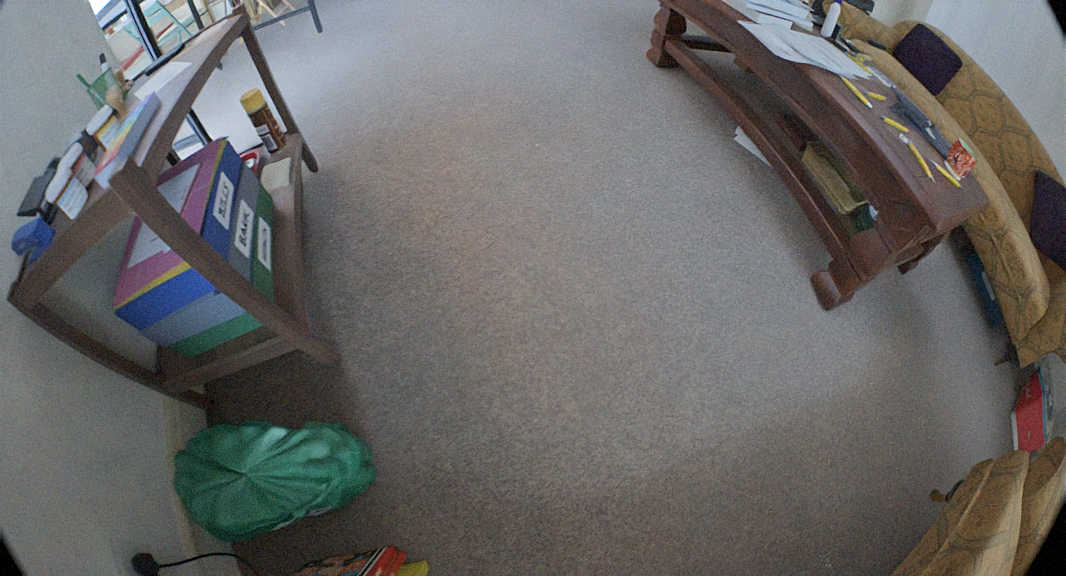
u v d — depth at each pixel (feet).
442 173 3.255
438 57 4.584
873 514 1.453
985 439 1.320
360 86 4.265
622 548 1.678
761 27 2.205
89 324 1.093
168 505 1.185
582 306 2.539
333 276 2.688
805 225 2.935
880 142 1.526
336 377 2.259
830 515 1.562
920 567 0.608
